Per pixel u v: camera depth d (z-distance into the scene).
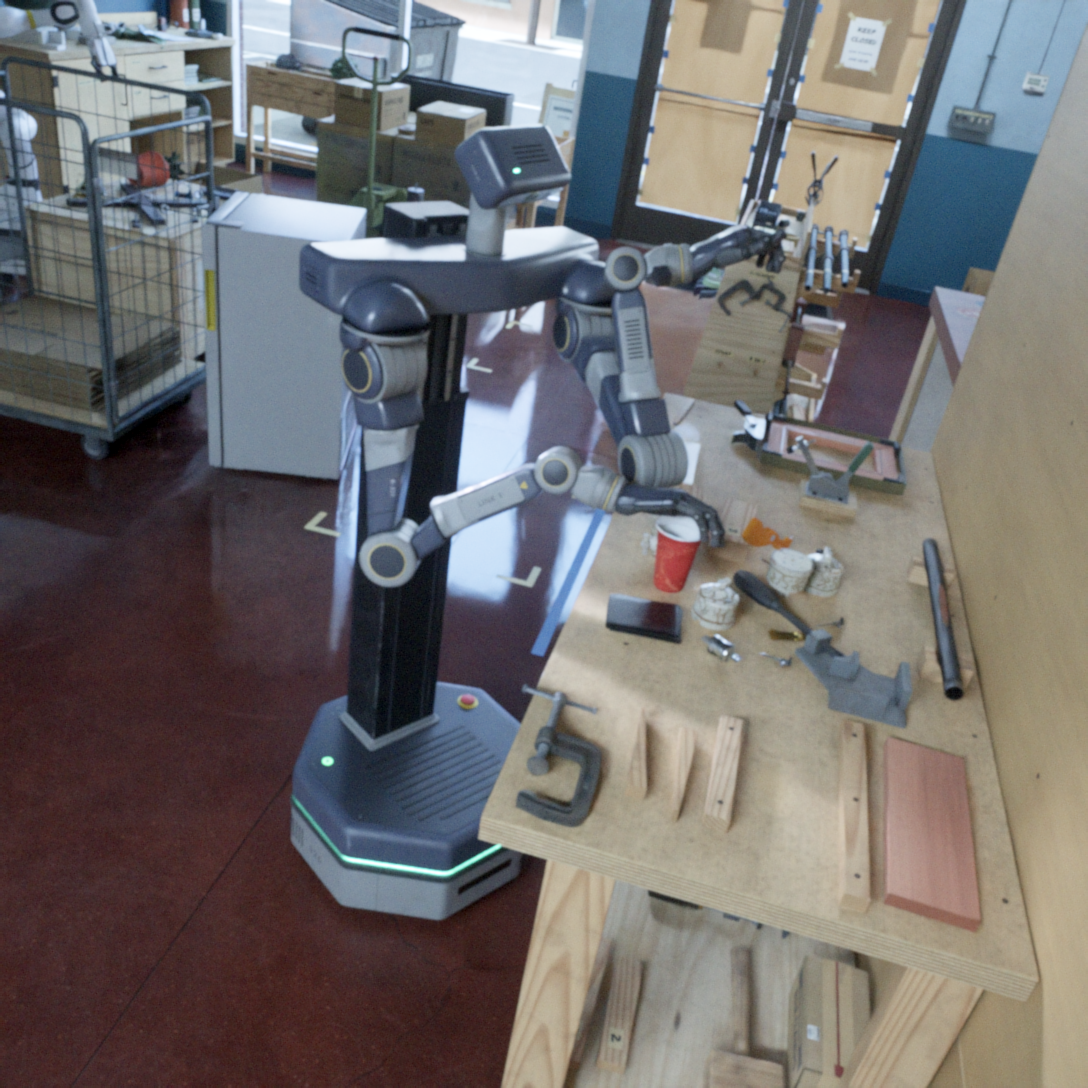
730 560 1.728
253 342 3.347
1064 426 1.437
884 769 1.306
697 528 1.598
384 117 5.903
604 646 1.460
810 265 3.805
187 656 2.694
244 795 2.307
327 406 3.473
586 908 1.293
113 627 2.753
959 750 1.373
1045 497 1.442
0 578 2.866
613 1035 1.604
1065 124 1.856
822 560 1.668
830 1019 1.581
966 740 1.394
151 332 3.717
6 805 2.186
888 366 5.717
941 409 2.763
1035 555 1.421
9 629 2.683
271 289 3.258
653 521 1.808
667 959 1.765
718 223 7.148
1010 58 6.206
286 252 3.199
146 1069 1.745
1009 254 2.037
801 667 1.486
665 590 1.607
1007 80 6.264
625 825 1.165
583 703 1.342
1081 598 1.217
